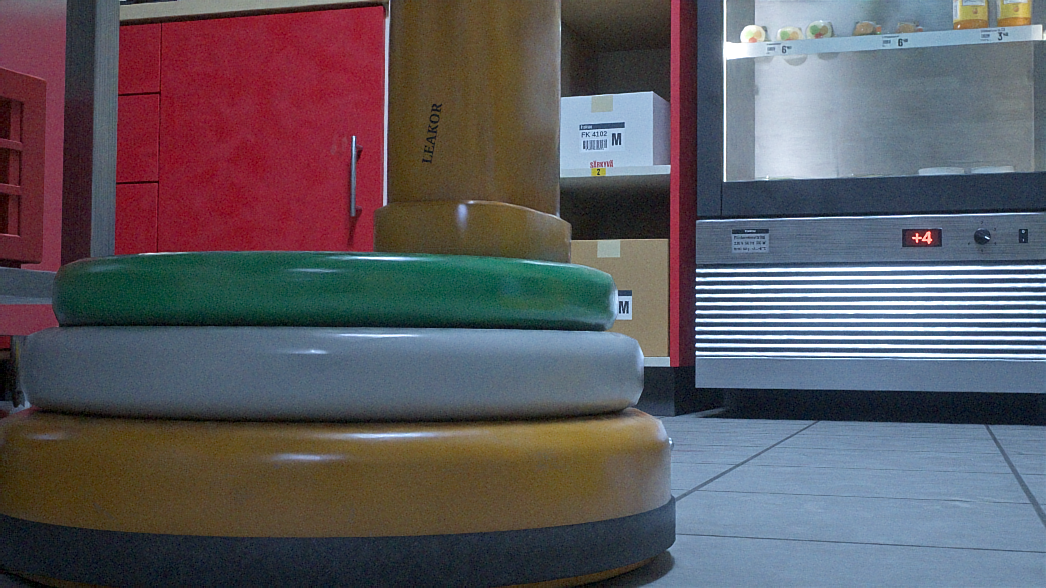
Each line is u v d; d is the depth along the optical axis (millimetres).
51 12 2222
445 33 753
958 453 1725
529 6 792
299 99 2845
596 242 2718
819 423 2425
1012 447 1842
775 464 1535
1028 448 1825
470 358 678
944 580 761
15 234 1128
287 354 657
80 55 1196
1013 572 790
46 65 2200
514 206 764
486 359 682
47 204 2211
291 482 637
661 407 2648
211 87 2912
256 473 637
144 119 2960
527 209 777
